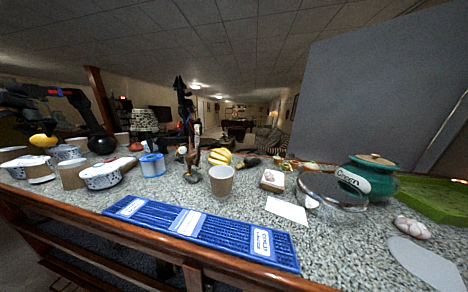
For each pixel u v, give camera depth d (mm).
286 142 2486
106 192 445
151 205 380
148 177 543
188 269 280
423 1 787
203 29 1150
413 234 307
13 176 483
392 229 331
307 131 1110
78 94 758
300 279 224
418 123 709
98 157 755
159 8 924
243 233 305
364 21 996
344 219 331
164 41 1372
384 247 286
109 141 786
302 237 303
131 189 465
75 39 1380
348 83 862
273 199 431
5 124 1692
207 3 869
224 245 277
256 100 8096
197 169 536
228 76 2687
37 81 3420
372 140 849
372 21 993
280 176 527
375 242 296
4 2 909
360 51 791
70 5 919
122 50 1612
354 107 870
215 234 296
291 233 313
